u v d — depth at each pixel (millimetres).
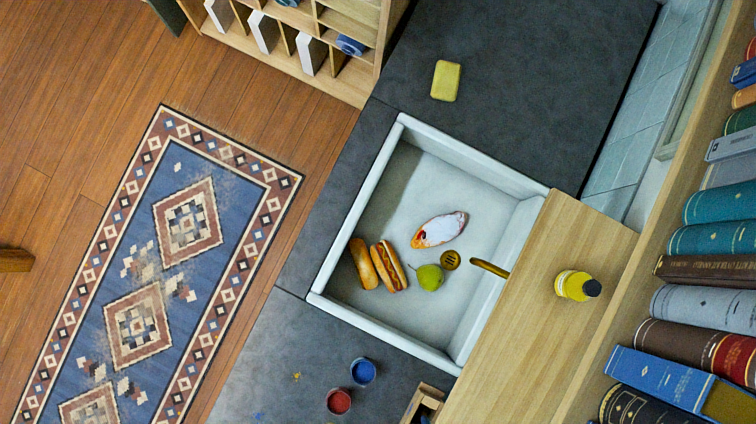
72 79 2701
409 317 1958
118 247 2662
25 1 2719
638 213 1332
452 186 1976
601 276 1243
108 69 2702
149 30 2710
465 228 1970
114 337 2644
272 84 2697
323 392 1748
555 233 1247
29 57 2706
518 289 1242
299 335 1755
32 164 2684
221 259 2659
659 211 609
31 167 2683
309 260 1765
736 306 455
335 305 1750
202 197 2671
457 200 1974
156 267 2658
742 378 408
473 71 1788
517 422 1230
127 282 2655
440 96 1754
